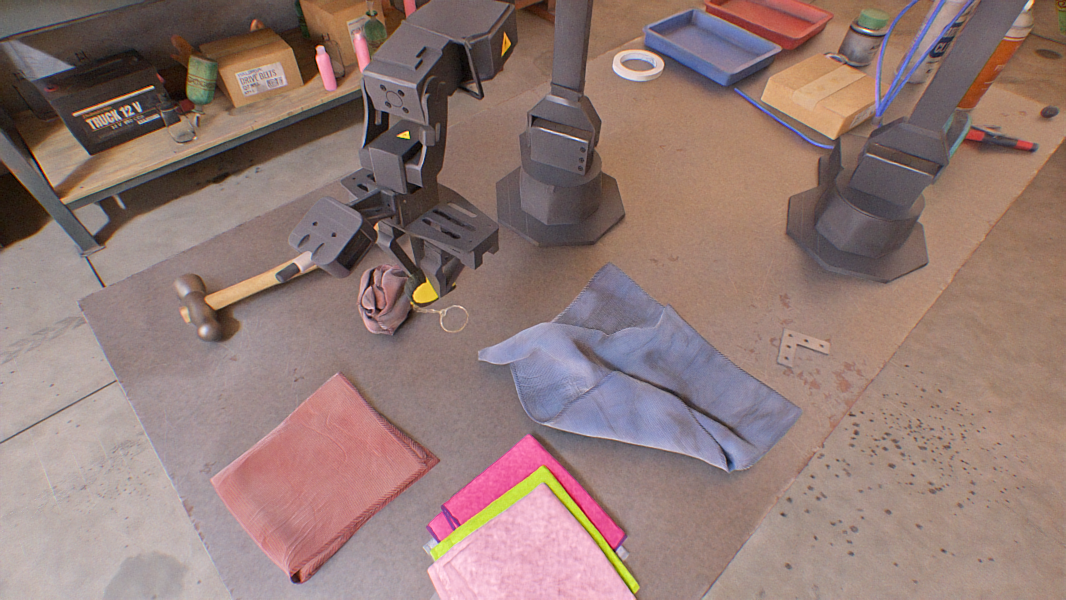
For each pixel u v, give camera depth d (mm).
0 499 1408
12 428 1529
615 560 545
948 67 672
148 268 785
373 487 589
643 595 537
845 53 1210
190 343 707
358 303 722
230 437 628
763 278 806
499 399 668
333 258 383
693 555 562
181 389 665
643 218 881
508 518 554
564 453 627
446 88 398
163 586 1293
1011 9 612
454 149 982
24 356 1675
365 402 652
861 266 814
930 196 935
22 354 1679
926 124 718
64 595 1276
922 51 1125
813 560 1368
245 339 713
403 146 404
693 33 1281
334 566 546
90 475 1452
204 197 2149
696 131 1038
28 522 1375
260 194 2169
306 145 2378
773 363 712
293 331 723
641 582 544
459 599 518
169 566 1320
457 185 919
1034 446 1581
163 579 1302
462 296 768
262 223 849
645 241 848
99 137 1924
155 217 2071
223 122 2091
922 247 843
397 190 420
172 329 720
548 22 3177
